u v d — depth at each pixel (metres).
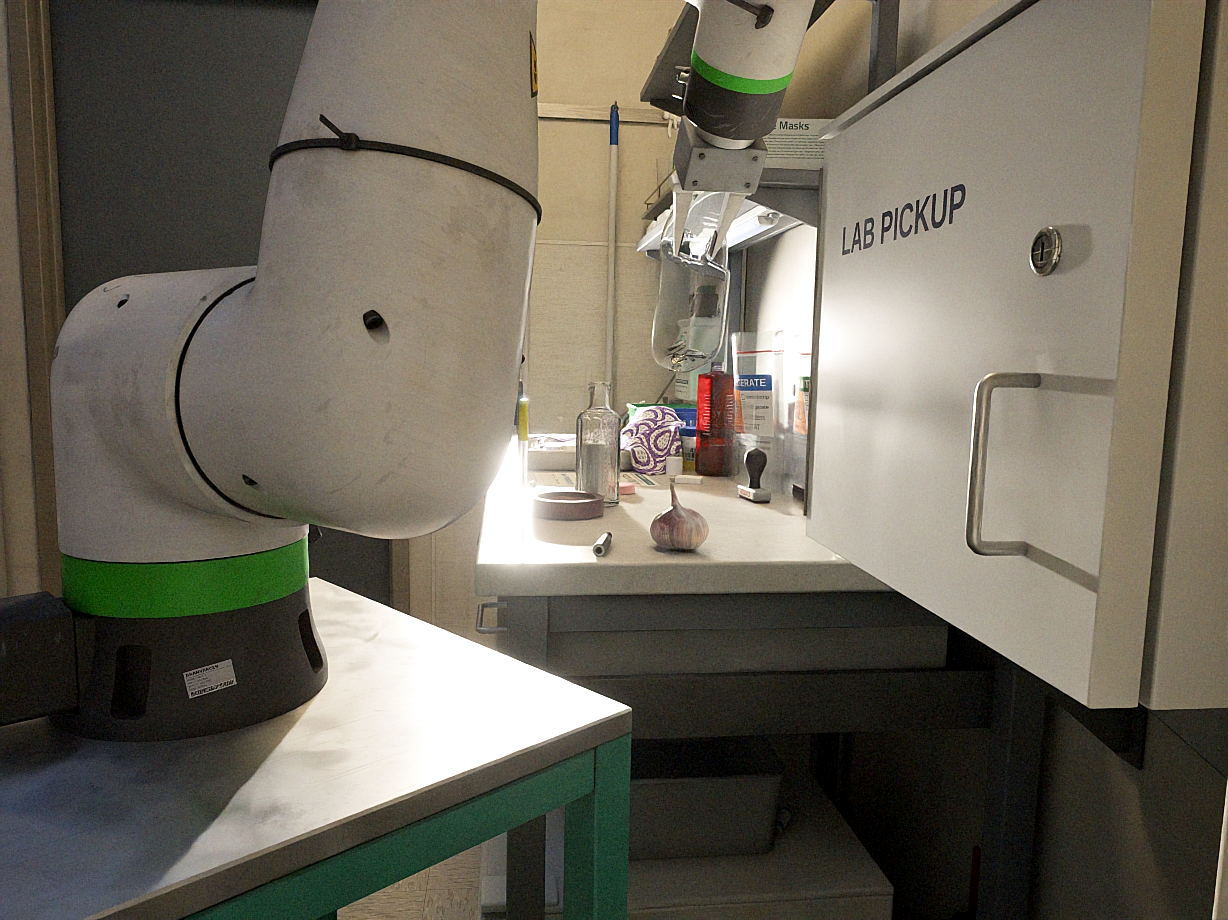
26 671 0.453
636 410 1.947
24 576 2.621
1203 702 0.418
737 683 0.900
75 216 2.598
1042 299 0.449
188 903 0.348
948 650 1.035
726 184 0.951
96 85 2.561
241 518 0.435
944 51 0.544
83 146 2.577
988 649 0.950
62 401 0.466
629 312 2.737
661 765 1.270
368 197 0.352
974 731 1.076
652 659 0.911
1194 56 0.379
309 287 0.355
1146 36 0.377
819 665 0.934
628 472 1.453
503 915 0.947
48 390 2.556
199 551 0.472
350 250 0.352
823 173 0.763
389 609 0.715
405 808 0.416
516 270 0.391
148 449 0.423
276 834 0.380
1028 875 0.924
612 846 0.525
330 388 0.351
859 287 0.683
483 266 0.372
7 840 0.372
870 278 0.663
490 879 0.980
